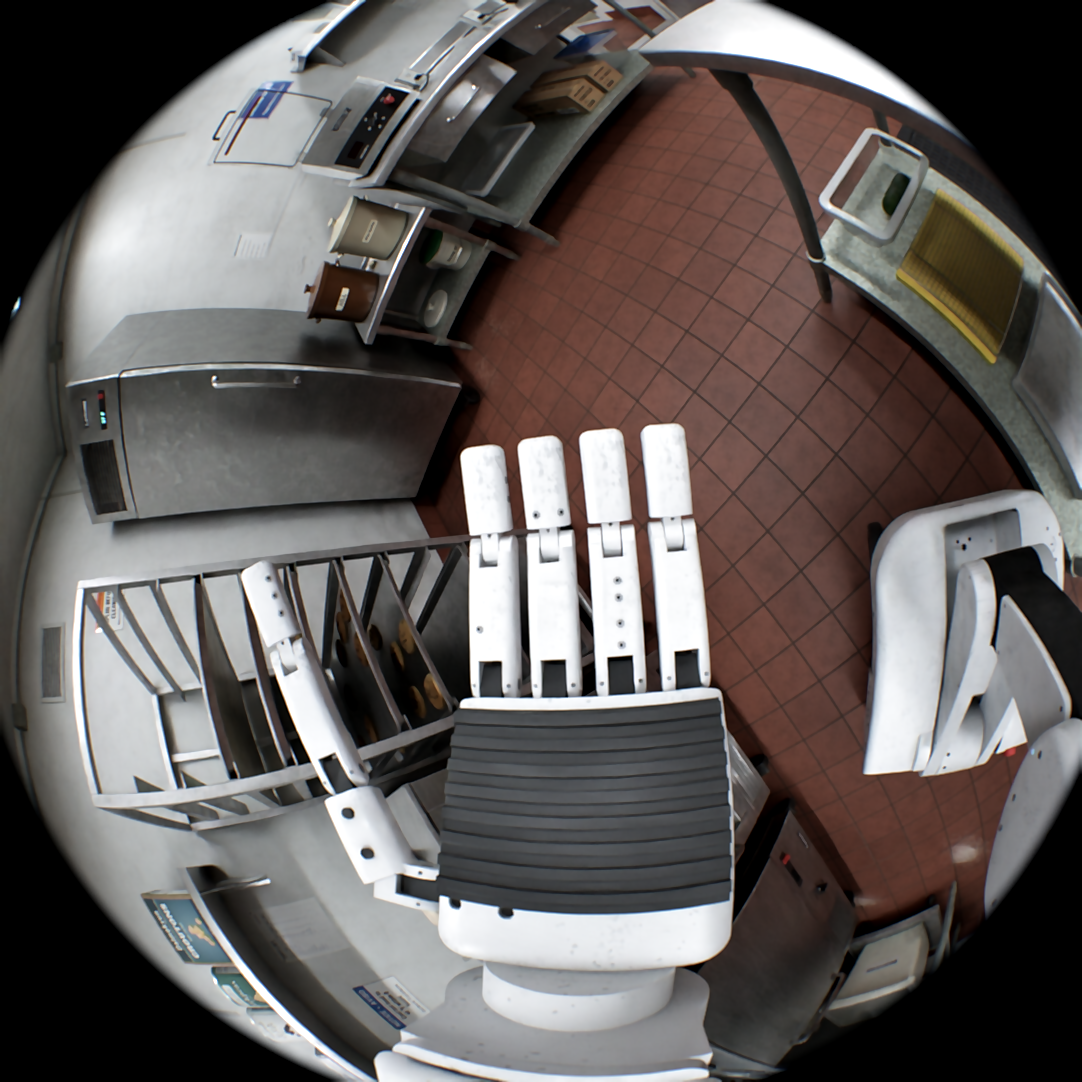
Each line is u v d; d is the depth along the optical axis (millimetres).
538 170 1055
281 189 819
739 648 1039
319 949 437
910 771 573
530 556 121
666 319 1087
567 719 91
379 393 1379
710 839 62
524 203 1136
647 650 1281
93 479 617
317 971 352
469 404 1765
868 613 748
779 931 400
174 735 670
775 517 938
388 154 660
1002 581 205
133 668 554
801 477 870
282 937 397
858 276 468
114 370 509
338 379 1213
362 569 1650
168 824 349
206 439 981
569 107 800
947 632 447
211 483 1118
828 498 820
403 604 882
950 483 541
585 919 56
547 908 58
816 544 856
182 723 722
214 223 710
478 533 124
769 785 940
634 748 82
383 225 1067
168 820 363
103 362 475
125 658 514
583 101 739
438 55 486
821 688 844
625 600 111
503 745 88
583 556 1451
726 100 573
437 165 1162
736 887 559
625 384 1238
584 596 1242
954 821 354
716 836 62
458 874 66
